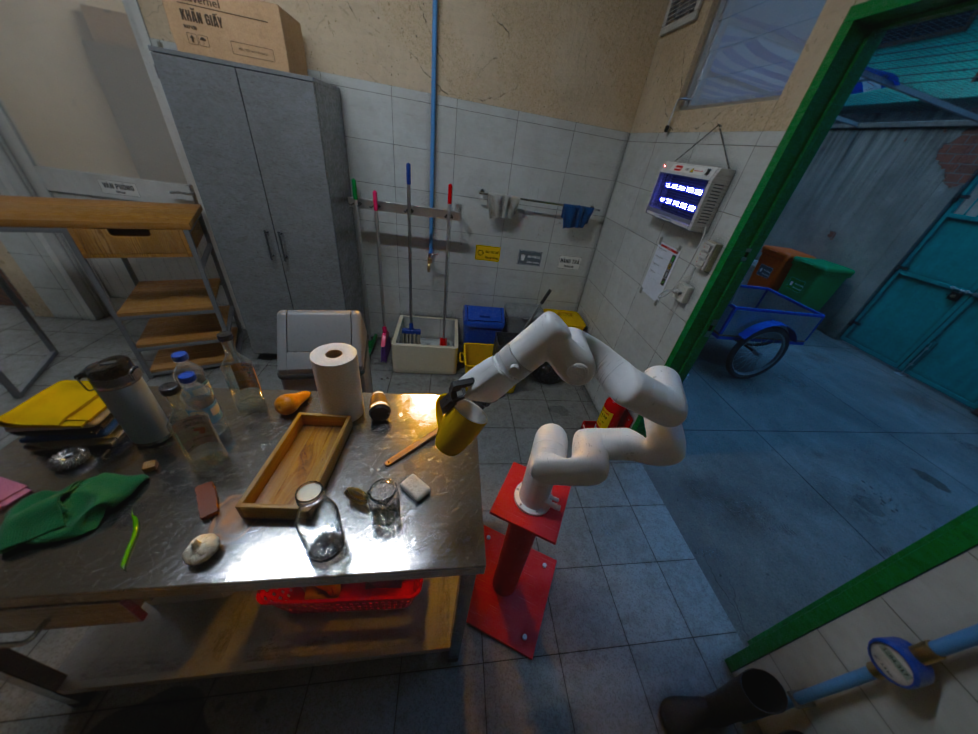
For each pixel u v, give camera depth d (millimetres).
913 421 3075
